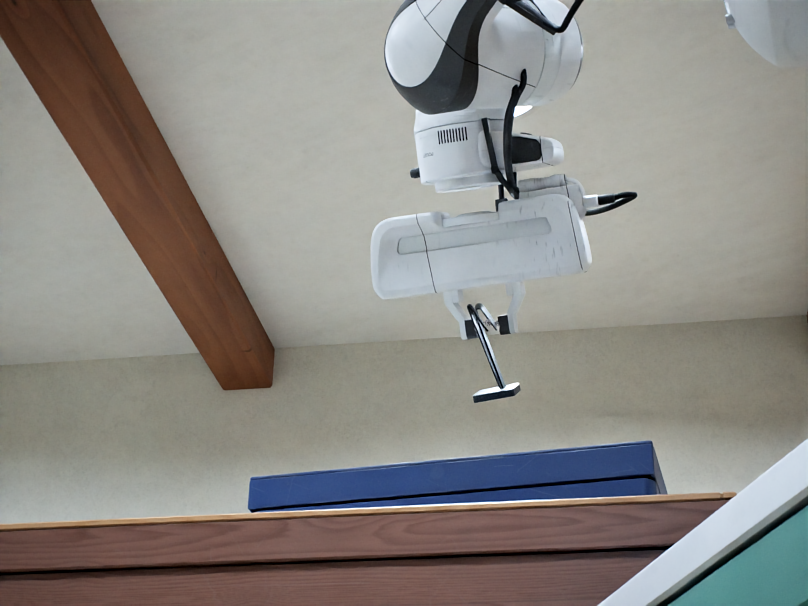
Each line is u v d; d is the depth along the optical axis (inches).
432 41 43.94
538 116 147.81
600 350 186.38
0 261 175.80
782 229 166.04
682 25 134.90
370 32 136.63
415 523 26.65
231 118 149.10
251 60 140.66
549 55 46.19
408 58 44.54
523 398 184.84
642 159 154.22
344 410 188.37
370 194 161.20
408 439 184.72
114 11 134.65
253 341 183.48
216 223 167.18
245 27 136.32
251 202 163.10
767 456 175.39
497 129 49.30
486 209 163.47
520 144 48.86
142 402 194.18
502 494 32.42
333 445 186.11
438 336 191.00
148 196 151.17
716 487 174.53
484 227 50.03
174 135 151.94
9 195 162.76
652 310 183.63
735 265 173.38
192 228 160.18
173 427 191.45
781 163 154.39
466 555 26.30
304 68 141.61
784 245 169.13
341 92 144.89
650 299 181.12
